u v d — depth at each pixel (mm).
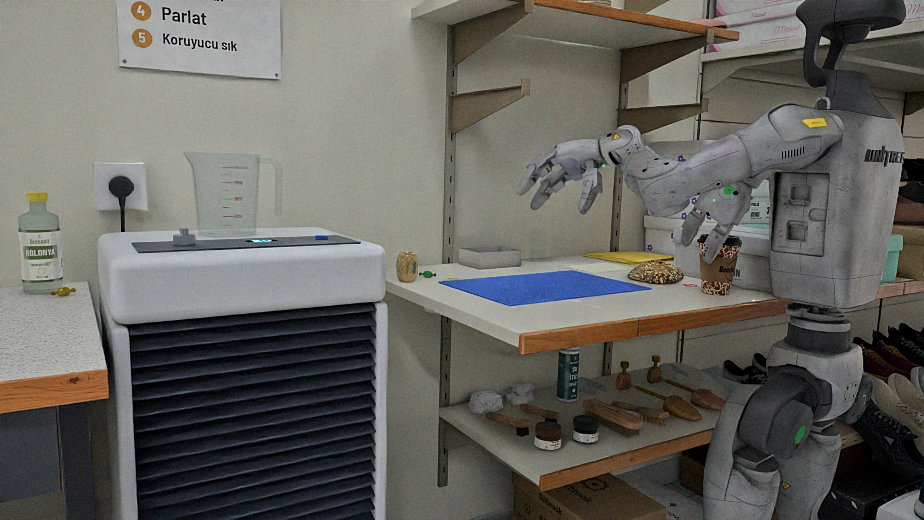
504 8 1366
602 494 1612
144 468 979
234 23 1318
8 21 1137
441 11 1416
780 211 1002
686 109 1658
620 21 1468
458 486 1769
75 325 931
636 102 1907
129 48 1230
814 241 966
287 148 1411
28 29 1152
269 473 1077
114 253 957
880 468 1868
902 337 2449
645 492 1919
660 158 981
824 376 1000
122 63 1228
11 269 1188
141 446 959
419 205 1593
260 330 1037
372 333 1134
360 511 1161
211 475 1022
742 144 916
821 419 1040
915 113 2685
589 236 1886
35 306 1037
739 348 2301
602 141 1127
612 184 1903
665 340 2112
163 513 997
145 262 927
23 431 739
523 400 1718
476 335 1731
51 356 788
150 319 941
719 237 1247
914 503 1619
